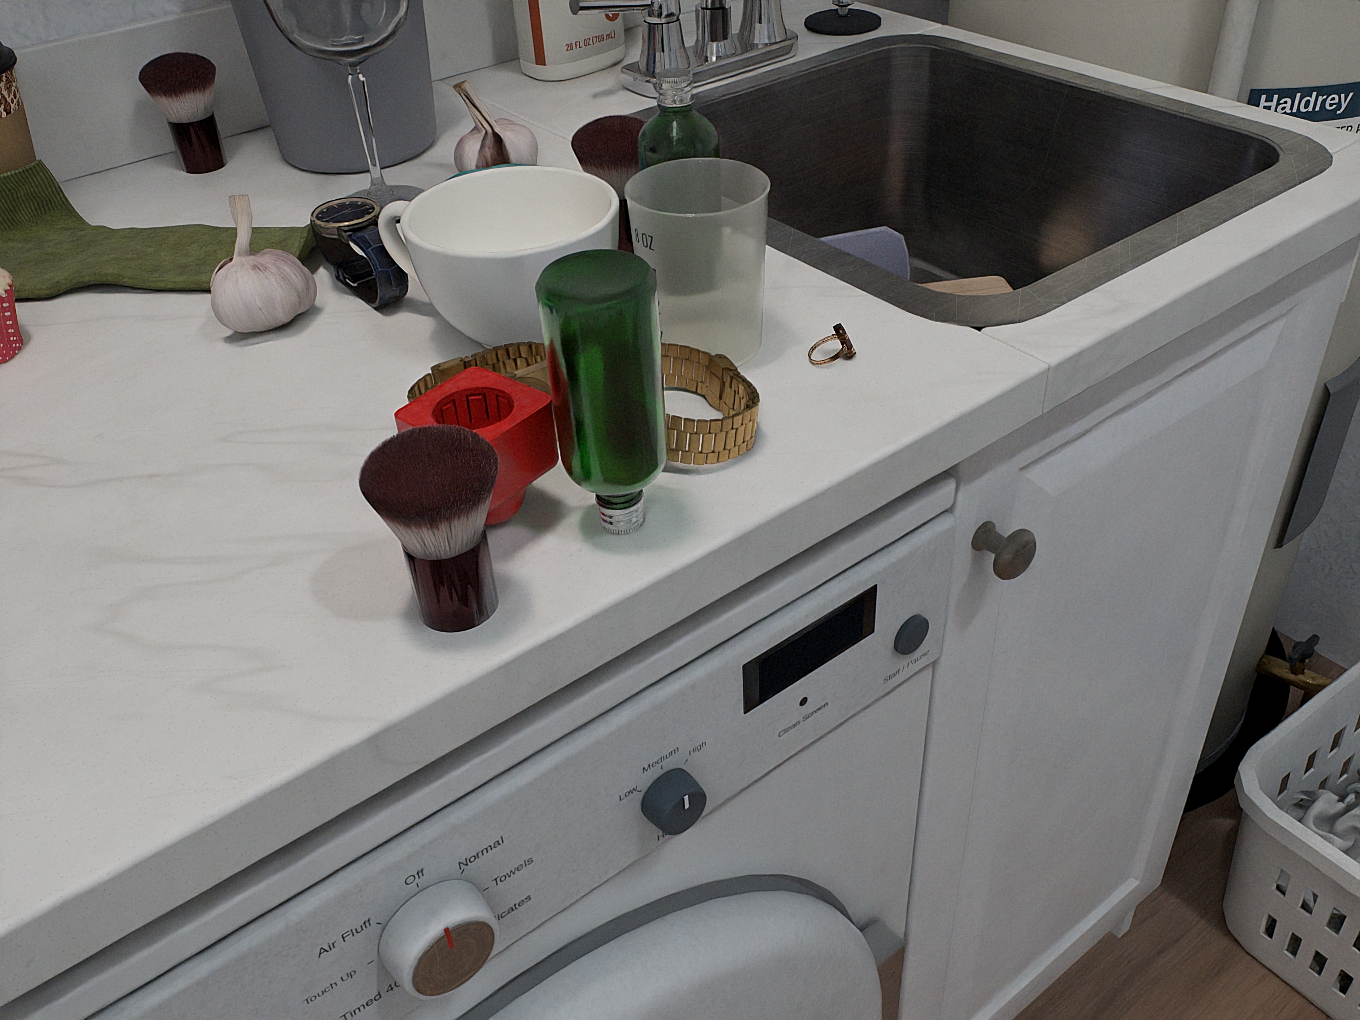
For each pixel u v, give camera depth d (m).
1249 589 1.027
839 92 1.004
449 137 0.896
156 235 0.756
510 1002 0.612
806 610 0.592
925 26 1.060
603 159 0.678
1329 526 1.592
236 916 0.450
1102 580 0.830
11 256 0.746
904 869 0.825
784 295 0.676
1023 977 1.145
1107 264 0.683
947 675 0.748
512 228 0.668
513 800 0.516
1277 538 1.303
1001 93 0.974
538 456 0.497
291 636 0.471
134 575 0.505
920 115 1.043
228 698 0.446
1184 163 0.873
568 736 0.529
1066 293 0.658
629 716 0.541
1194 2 0.948
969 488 0.661
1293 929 1.249
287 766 0.419
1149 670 0.967
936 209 1.075
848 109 1.019
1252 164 0.832
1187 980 1.309
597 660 0.491
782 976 0.682
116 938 0.401
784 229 0.739
